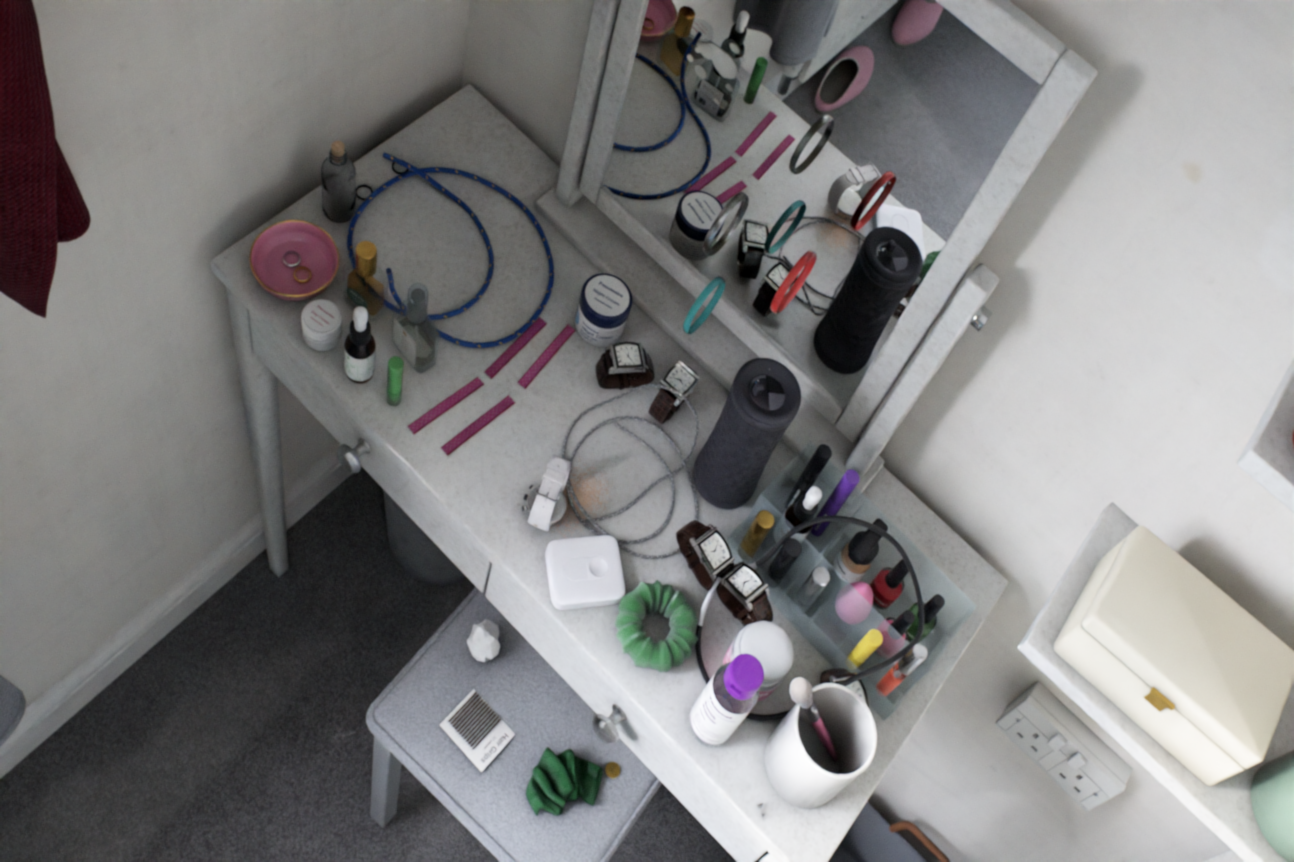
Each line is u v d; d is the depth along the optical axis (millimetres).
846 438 1367
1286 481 814
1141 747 1066
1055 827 1572
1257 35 863
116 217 1188
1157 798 1399
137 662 1822
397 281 1350
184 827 1723
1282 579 1108
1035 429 1215
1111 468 1175
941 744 1650
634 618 1178
